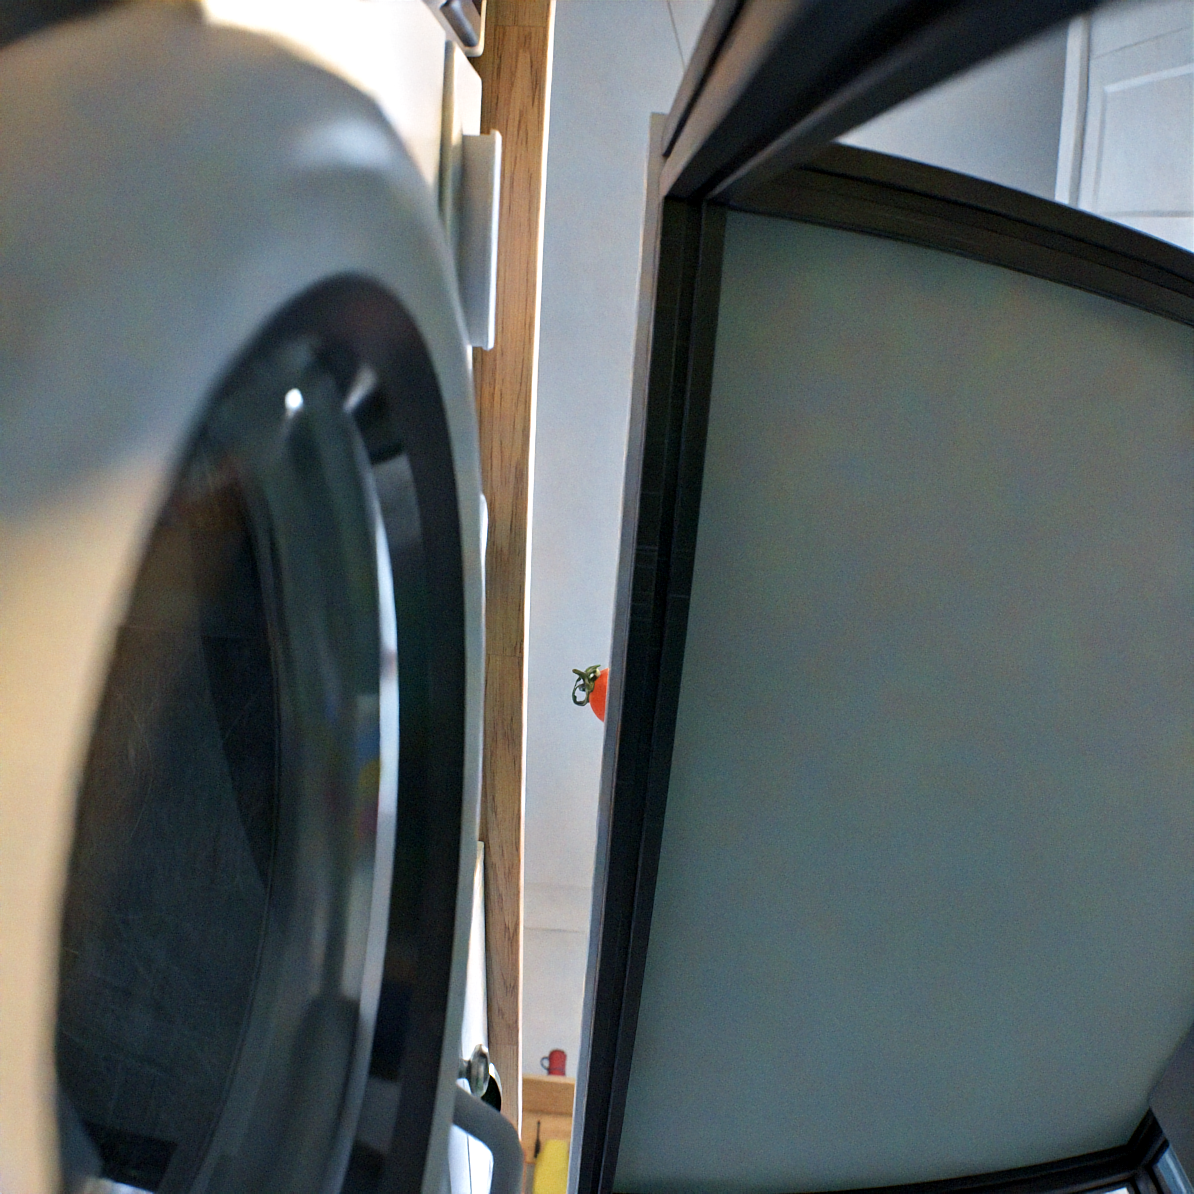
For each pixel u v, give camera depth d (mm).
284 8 135
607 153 2412
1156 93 1356
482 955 763
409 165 199
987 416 533
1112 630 589
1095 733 625
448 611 381
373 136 164
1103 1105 830
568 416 2726
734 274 507
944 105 2295
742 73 168
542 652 3042
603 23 2258
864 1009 742
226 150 99
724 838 664
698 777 643
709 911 694
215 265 97
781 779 643
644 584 537
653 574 534
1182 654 596
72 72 76
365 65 190
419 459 316
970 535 565
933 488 553
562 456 2776
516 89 518
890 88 151
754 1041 757
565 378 2680
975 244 449
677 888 684
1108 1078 808
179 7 102
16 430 63
